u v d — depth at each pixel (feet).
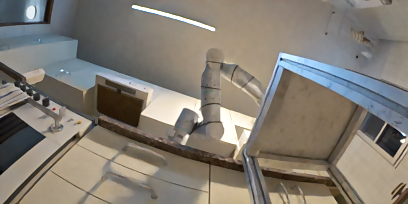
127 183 1.324
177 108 4.943
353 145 6.172
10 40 2.747
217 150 4.279
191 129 2.657
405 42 3.880
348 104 1.578
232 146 4.223
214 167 1.996
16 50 2.557
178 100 5.503
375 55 5.829
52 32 5.163
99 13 6.264
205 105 2.556
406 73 3.852
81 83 4.040
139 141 1.938
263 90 2.808
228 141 4.213
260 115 1.625
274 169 2.145
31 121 1.192
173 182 1.561
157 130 4.092
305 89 1.528
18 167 0.722
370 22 4.929
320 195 1.947
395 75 4.476
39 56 3.576
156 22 6.522
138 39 6.793
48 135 1.203
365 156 5.227
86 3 6.020
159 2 6.193
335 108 1.600
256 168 1.518
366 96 0.477
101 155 1.474
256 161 1.620
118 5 6.173
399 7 2.651
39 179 0.875
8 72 1.594
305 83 1.505
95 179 1.191
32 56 3.263
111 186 1.213
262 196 1.199
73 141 1.477
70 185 0.996
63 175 1.034
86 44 6.812
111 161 1.485
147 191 1.339
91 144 1.534
